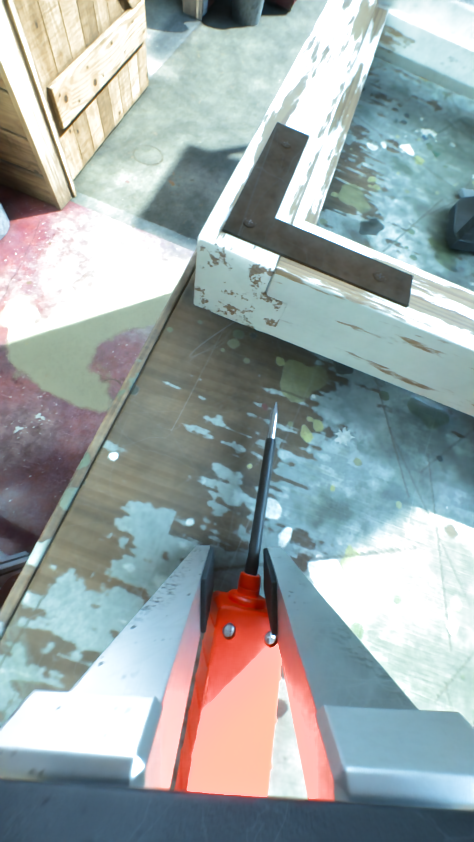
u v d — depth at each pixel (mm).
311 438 165
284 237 116
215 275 125
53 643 118
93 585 126
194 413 159
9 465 929
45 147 1093
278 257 115
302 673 59
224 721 97
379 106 292
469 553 158
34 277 1156
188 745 99
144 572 131
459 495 169
